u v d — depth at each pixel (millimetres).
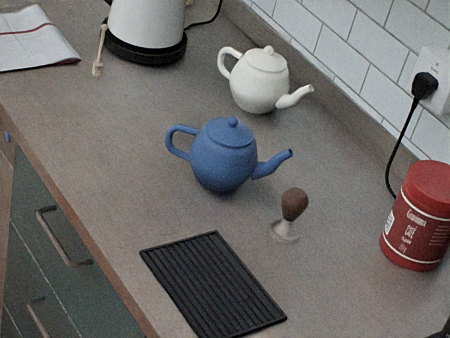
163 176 1485
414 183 1359
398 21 1562
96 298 1417
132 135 1559
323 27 1732
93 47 1766
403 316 1339
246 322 1252
